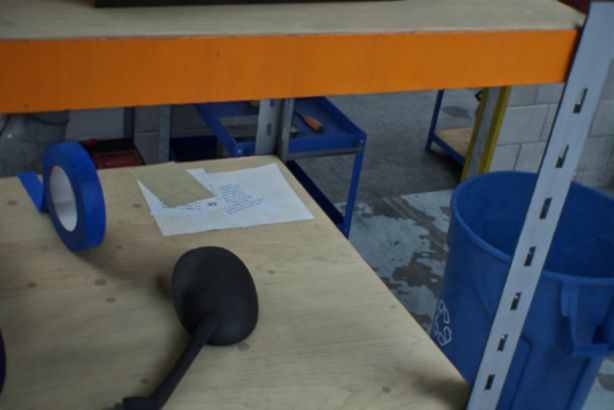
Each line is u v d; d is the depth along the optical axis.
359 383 0.820
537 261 0.720
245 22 0.507
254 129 2.578
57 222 0.967
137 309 0.877
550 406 2.423
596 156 4.320
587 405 2.878
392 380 0.831
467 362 2.437
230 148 2.441
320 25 0.522
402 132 4.753
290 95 0.526
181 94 0.492
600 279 2.143
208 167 1.181
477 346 2.388
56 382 0.766
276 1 0.550
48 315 0.849
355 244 3.610
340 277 0.980
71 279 0.907
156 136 3.145
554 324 2.228
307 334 0.878
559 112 0.634
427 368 0.855
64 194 0.972
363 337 0.886
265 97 0.519
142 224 1.025
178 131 3.176
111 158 2.702
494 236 2.743
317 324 0.895
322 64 0.524
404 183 4.188
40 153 1.858
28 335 0.818
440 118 5.016
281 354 0.843
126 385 0.775
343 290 0.957
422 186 4.186
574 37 0.605
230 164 1.198
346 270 0.995
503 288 0.722
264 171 1.186
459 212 2.586
